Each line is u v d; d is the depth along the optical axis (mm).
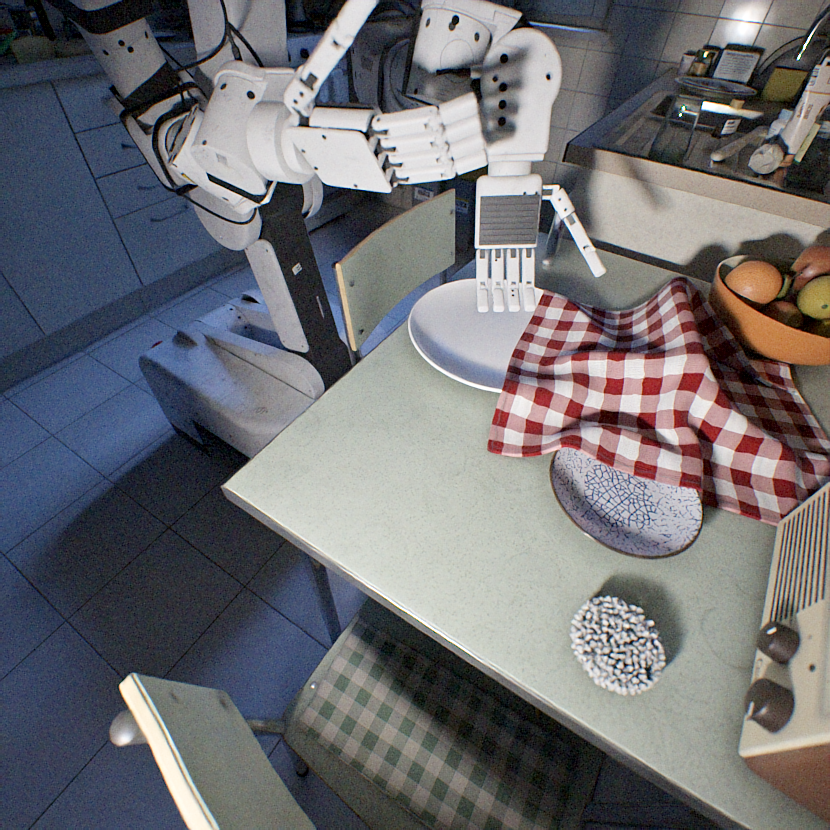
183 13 1782
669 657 353
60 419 1448
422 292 2091
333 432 502
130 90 595
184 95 629
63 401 1504
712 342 615
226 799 257
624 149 824
